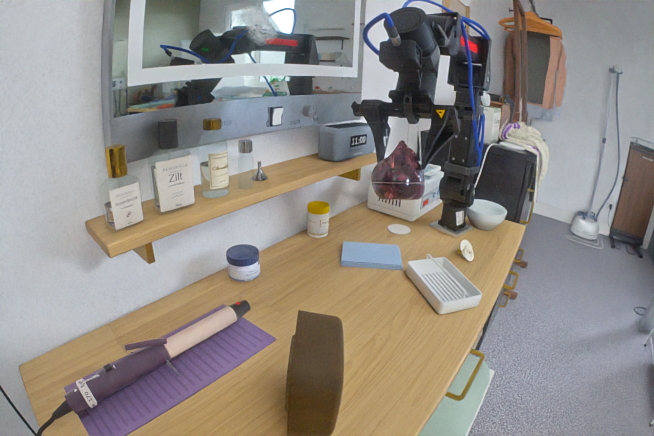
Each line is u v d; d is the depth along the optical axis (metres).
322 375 0.287
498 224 0.841
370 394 0.394
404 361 0.448
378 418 0.358
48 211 0.366
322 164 0.715
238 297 0.568
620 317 1.551
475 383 0.724
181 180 0.451
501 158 1.078
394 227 0.849
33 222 0.348
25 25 0.255
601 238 2.610
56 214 0.377
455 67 0.701
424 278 0.639
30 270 0.353
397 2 0.912
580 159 2.713
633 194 2.325
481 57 0.661
